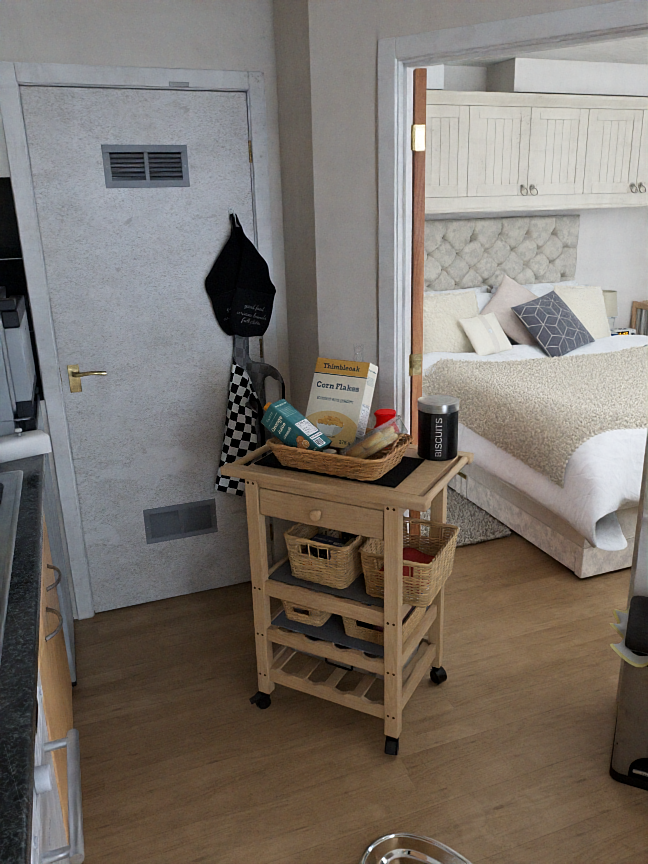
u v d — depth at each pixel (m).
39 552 1.478
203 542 2.975
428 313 4.279
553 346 4.231
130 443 2.749
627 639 1.875
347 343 2.450
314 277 2.464
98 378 2.639
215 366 2.785
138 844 1.839
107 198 2.482
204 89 2.496
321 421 2.170
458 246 4.619
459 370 3.882
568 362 4.073
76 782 1.193
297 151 2.462
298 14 2.282
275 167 2.657
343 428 2.128
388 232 2.241
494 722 2.236
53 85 2.331
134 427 2.738
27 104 2.320
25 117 2.328
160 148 2.495
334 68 2.204
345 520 1.969
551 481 2.965
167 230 2.582
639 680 1.882
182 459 2.842
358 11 2.115
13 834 0.800
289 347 2.857
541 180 4.320
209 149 2.557
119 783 2.037
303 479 1.995
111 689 2.439
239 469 2.085
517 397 3.314
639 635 1.876
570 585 3.018
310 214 2.419
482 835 1.838
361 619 2.043
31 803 0.870
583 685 2.395
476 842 1.818
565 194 4.423
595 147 4.391
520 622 2.763
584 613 2.811
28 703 1.015
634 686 1.893
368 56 2.136
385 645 2.017
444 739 2.170
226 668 2.534
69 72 2.324
